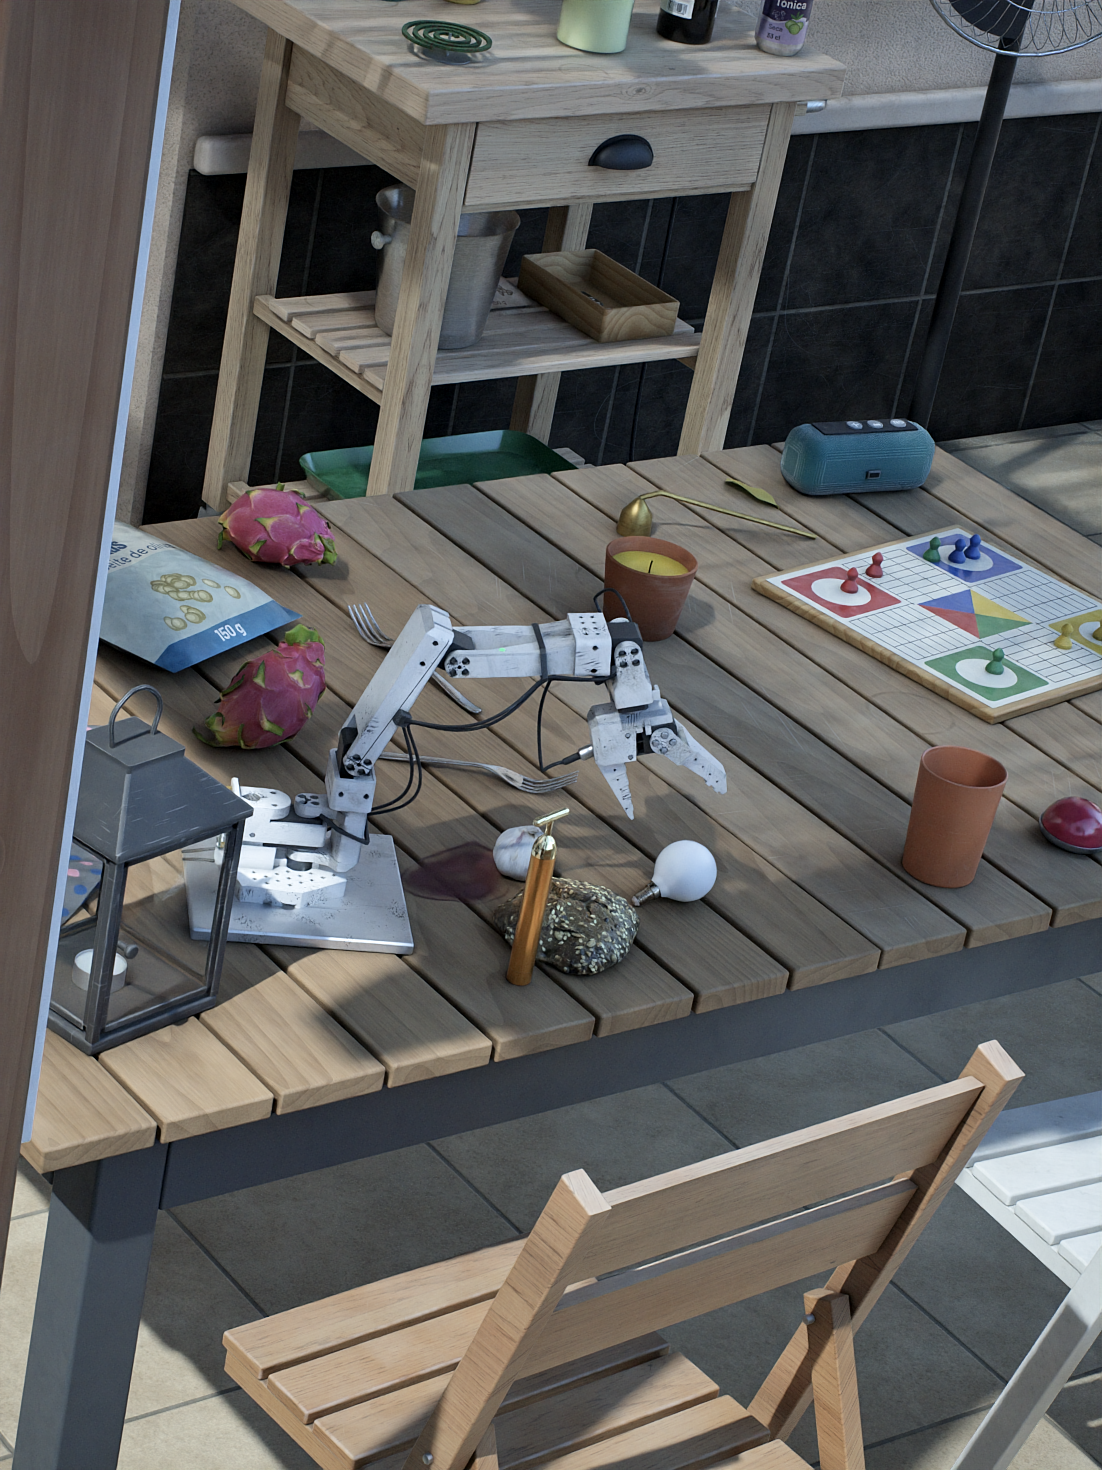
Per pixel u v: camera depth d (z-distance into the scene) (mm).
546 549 3727
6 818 1912
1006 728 3539
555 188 4736
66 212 1756
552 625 2970
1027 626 3726
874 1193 2803
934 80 5782
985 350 6138
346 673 3407
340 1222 3922
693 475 3959
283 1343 2960
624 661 2950
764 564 3784
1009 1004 4566
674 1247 2640
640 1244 2602
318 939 2962
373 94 4728
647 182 4823
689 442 5130
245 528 3550
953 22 5747
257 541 3544
